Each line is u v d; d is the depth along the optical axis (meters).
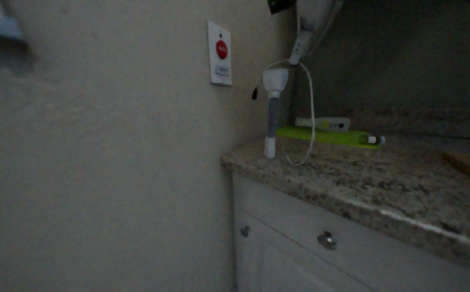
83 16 0.141
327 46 0.610
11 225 0.133
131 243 0.227
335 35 0.584
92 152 0.168
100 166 0.176
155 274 0.278
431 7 0.426
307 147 0.401
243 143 0.450
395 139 0.450
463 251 0.136
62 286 0.170
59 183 0.151
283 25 0.508
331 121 0.542
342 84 0.614
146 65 0.194
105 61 0.161
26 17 0.118
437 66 0.448
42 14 0.123
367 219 0.181
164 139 0.236
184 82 0.244
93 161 0.170
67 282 0.173
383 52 0.512
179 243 0.313
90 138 0.164
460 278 0.164
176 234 0.301
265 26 0.414
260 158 0.335
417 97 0.491
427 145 0.387
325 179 0.239
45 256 0.154
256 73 0.427
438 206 0.173
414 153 0.336
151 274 0.270
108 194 0.189
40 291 0.157
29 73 0.124
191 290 0.386
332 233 0.252
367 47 0.534
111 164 0.185
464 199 0.184
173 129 0.245
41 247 0.150
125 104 0.184
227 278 0.569
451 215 0.160
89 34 0.147
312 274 0.319
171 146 0.249
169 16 0.204
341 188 0.214
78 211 0.168
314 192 0.218
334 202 0.203
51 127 0.140
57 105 0.140
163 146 0.237
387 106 0.544
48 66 0.131
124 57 0.173
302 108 0.731
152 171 0.231
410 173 0.249
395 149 0.365
